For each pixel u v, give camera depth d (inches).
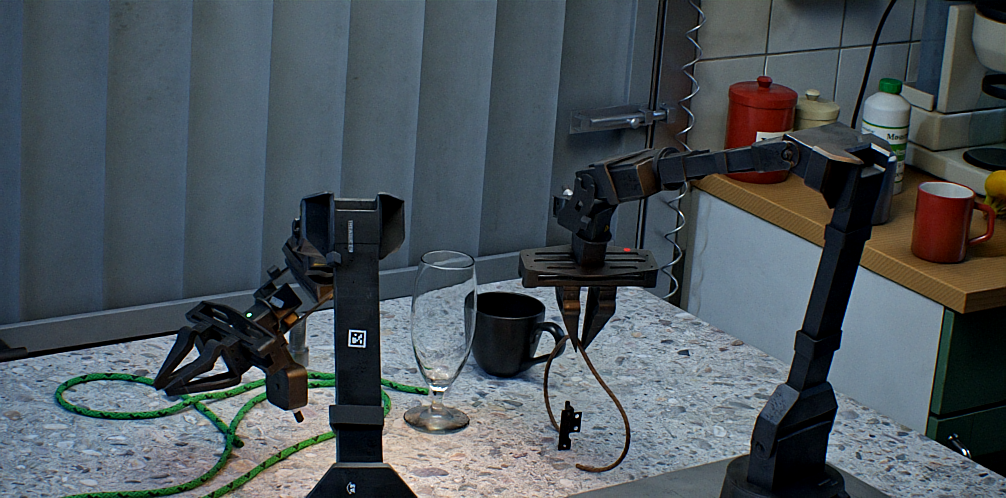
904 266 124.25
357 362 83.74
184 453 100.95
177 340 97.20
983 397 125.17
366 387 83.54
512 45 128.27
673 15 132.78
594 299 102.44
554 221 133.77
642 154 96.68
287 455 101.43
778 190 135.24
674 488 100.29
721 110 139.41
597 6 130.67
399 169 126.68
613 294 100.98
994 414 126.16
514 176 131.17
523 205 132.16
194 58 117.40
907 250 126.46
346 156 124.47
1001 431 126.96
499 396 109.87
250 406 105.96
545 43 129.48
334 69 122.37
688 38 133.55
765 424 92.03
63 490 96.40
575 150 133.01
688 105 135.51
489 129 128.94
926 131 140.01
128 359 110.63
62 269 117.08
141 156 117.61
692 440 106.59
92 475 98.04
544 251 101.12
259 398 106.80
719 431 107.82
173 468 99.39
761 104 134.48
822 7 141.35
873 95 135.30
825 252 89.90
